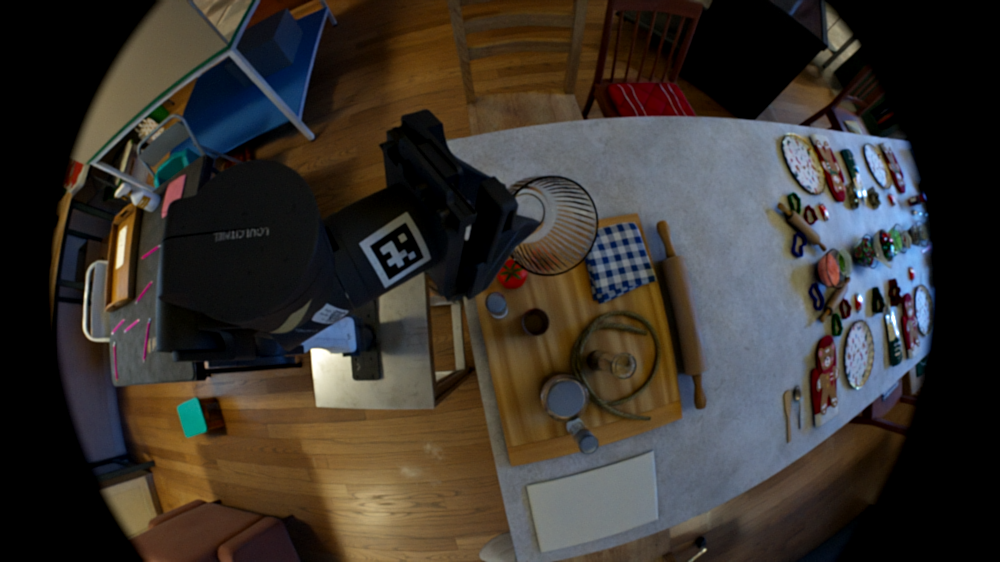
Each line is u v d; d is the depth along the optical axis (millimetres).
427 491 1328
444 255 181
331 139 1631
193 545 719
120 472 1053
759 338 627
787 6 716
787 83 1008
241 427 1412
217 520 998
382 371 727
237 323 83
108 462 1179
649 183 698
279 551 1027
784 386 600
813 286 615
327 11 1632
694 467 593
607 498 595
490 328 652
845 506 1056
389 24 1779
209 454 1392
